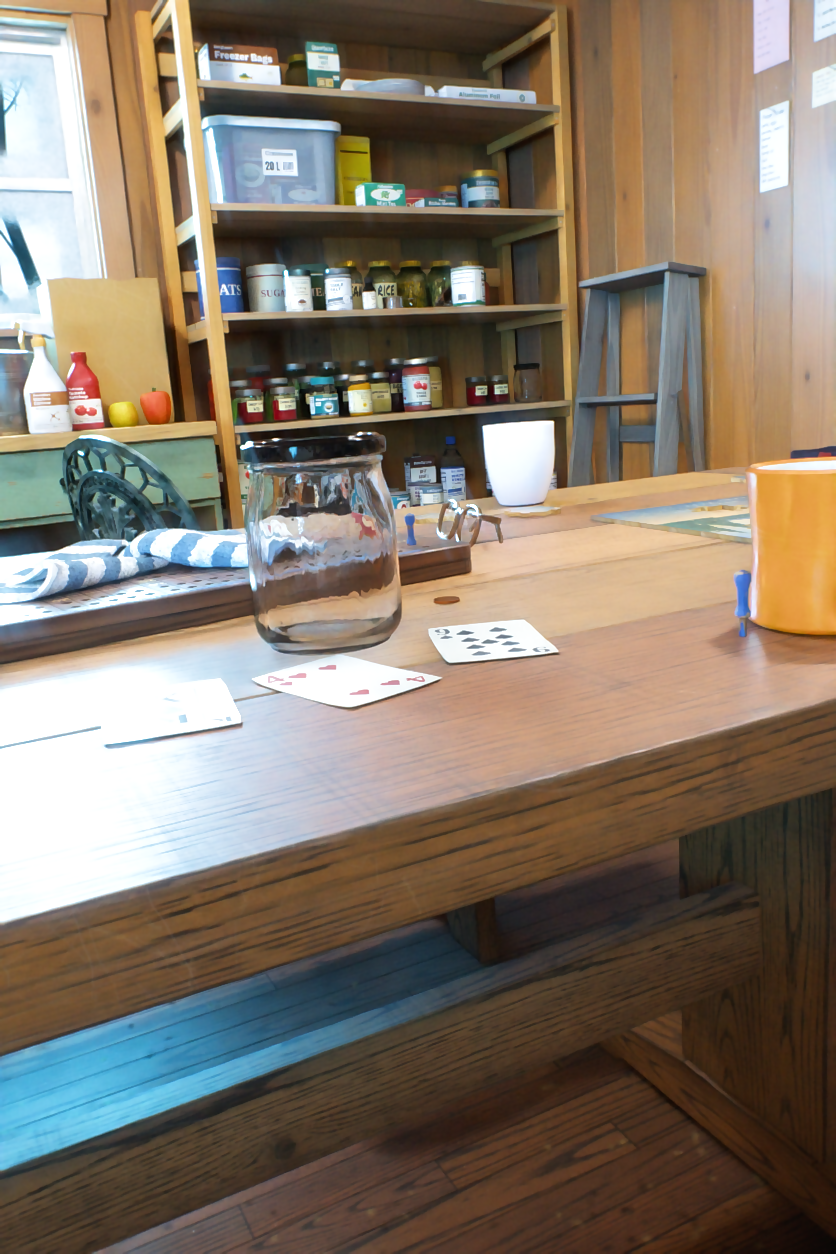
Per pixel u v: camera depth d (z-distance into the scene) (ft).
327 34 10.114
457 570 2.662
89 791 1.300
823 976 3.337
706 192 8.849
